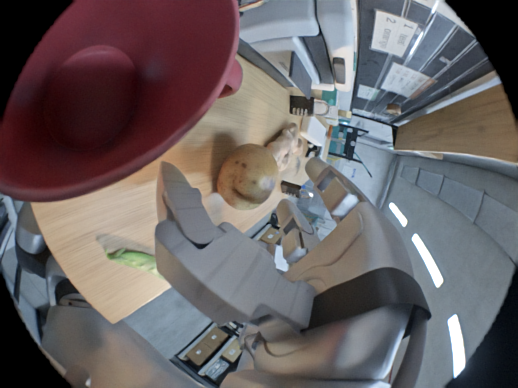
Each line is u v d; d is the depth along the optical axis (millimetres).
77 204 55
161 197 51
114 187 82
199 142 147
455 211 809
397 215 2643
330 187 104
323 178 123
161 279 143
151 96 60
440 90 210
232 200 164
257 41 101
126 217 97
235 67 51
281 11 59
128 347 72
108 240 82
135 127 54
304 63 134
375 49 268
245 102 186
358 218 57
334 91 555
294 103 304
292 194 422
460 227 653
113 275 86
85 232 62
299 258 120
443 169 1175
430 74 185
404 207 2453
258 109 218
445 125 312
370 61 357
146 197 112
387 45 211
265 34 86
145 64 54
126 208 96
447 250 794
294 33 78
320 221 5113
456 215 775
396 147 1077
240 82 61
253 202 168
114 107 61
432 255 1079
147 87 63
